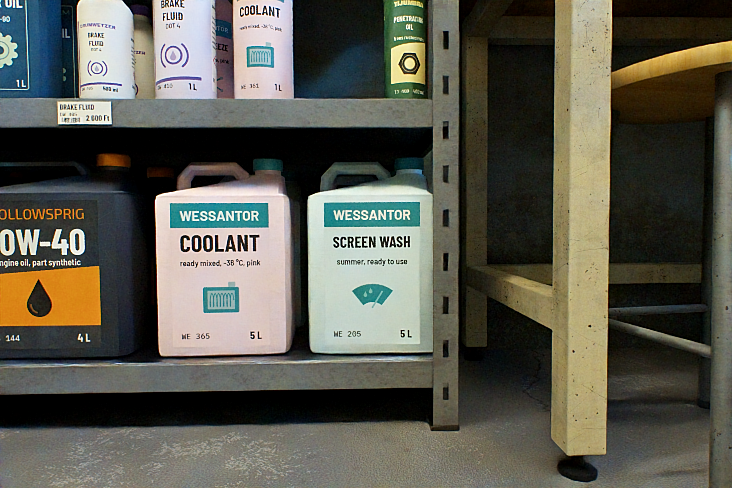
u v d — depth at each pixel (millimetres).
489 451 609
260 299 687
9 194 671
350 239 687
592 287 526
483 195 995
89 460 593
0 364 659
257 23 672
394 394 816
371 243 687
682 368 950
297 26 1055
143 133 846
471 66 984
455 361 667
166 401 791
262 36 673
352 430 674
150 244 839
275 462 585
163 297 681
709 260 707
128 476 554
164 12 670
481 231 998
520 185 1084
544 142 1082
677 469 562
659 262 1053
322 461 587
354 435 658
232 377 661
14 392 653
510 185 1083
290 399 796
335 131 840
